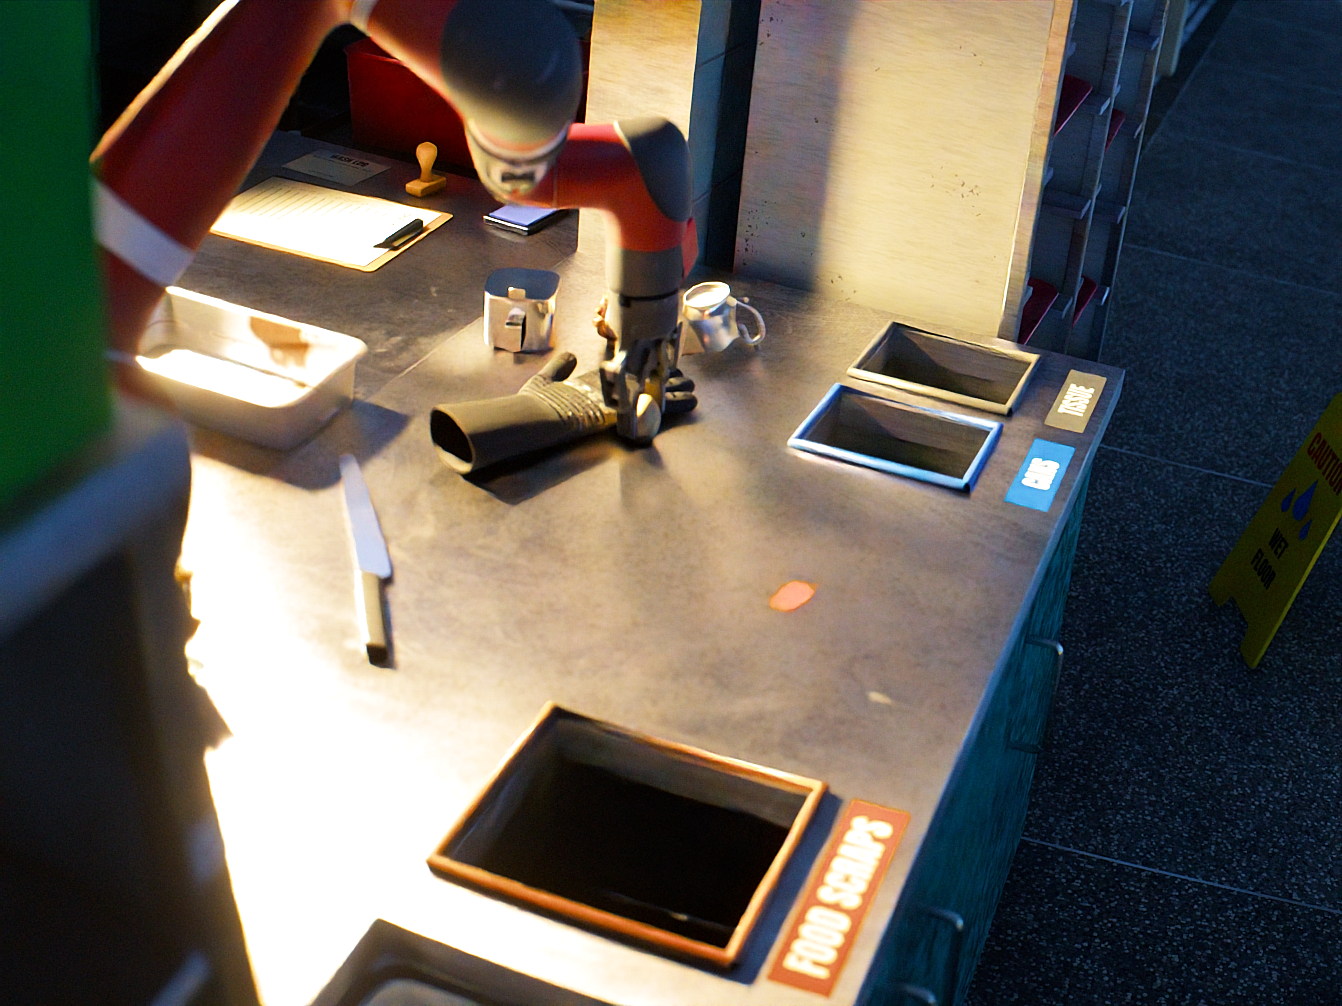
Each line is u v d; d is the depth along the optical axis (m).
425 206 2.041
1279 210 5.759
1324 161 6.501
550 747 1.189
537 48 1.034
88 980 0.446
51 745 0.452
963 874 1.663
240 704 1.091
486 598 1.309
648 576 1.404
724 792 1.201
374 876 0.982
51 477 0.371
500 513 1.433
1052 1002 2.139
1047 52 1.945
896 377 2.048
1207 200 5.685
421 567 1.322
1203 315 4.667
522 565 1.367
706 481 1.580
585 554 1.409
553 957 0.969
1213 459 3.828
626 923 1.004
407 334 1.704
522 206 1.421
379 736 1.111
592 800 1.225
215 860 0.474
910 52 1.964
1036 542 1.621
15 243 0.340
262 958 0.882
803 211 2.059
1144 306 4.632
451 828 1.036
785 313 1.992
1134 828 2.534
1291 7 9.567
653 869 1.285
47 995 0.433
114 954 0.460
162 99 0.919
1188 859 2.491
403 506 1.399
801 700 1.297
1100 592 3.175
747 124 2.022
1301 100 7.396
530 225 2.038
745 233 2.079
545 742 1.176
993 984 2.146
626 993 0.960
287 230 1.862
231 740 1.052
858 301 2.099
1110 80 2.485
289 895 0.939
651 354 1.562
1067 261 2.606
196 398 1.400
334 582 1.265
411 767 1.092
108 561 0.410
